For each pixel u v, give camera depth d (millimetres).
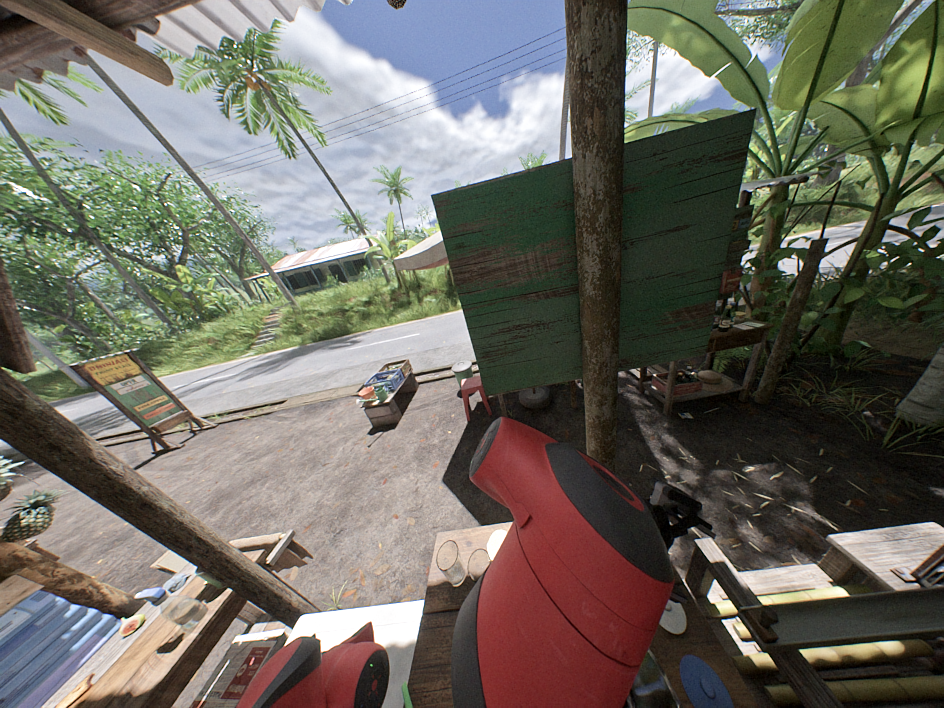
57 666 1116
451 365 4044
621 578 108
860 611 475
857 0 1149
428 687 476
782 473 1412
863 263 1849
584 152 326
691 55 1936
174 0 415
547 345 529
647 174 394
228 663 991
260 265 34314
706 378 2042
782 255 1742
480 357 539
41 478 3608
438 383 3631
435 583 633
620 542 114
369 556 1492
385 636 689
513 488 165
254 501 2161
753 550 1130
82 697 682
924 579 539
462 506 1667
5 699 1008
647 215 420
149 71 467
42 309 13058
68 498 2909
